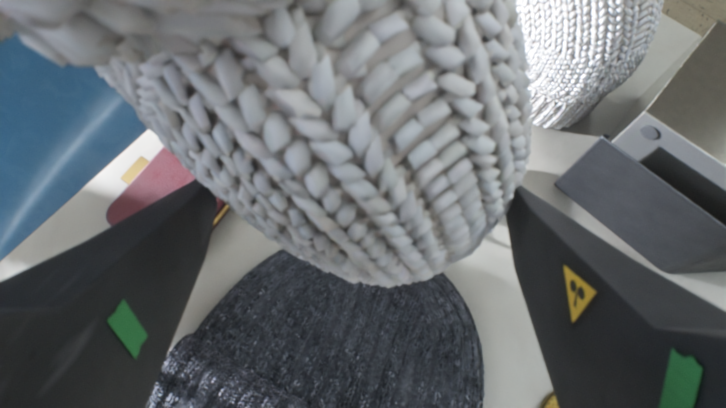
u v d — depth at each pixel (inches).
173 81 2.71
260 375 13.26
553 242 4.00
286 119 2.76
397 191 3.29
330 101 2.65
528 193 4.68
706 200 13.33
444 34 2.71
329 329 13.74
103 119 29.29
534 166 16.35
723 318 3.02
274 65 2.48
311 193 3.17
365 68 2.67
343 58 2.56
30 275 3.18
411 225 3.65
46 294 3.00
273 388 13.02
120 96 29.63
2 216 25.93
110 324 3.35
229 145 2.97
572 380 3.83
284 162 3.04
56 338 2.88
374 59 2.69
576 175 14.88
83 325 3.10
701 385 2.58
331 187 3.20
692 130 12.43
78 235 15.30
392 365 13.50
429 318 13.92
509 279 15.06
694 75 12.98
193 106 2.80
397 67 2.65
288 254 14.56
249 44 2.38
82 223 15.44
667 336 2.80
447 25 2.72
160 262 3.93
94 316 3.20
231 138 2.95
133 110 29.90
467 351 13.66
